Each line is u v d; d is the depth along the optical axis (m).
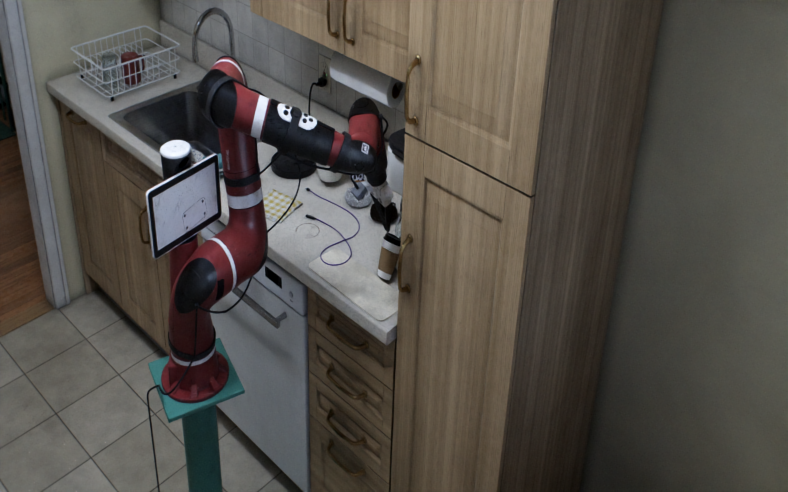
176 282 2.157
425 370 2.208
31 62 3.397
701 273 2.169
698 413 2.301
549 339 2.100
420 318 2.171
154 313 3.429
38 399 3.367
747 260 2.065
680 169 2.128
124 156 3.209
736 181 2.027
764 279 2.046
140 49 3.790
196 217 2.152
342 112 3.053
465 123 1.852
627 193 2.234
